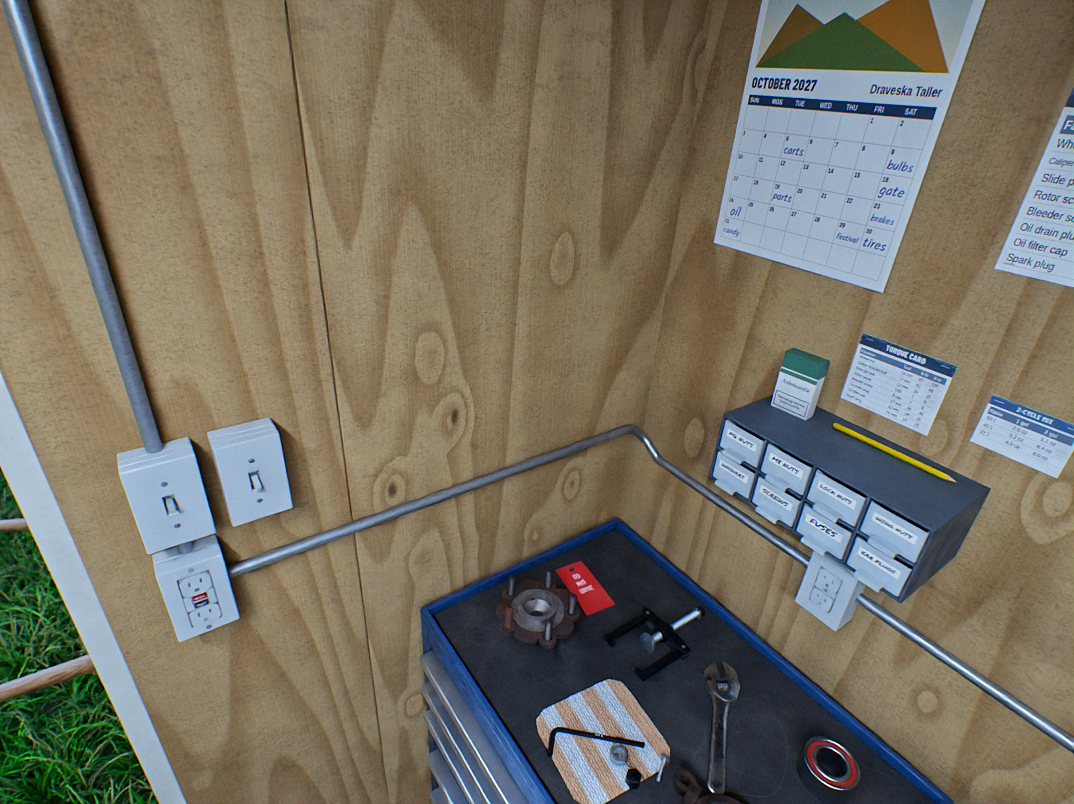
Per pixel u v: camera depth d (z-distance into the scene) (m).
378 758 1.169
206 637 0.822
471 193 0.770
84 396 0.613
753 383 0.966
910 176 0.704
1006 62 0.611
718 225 0.942
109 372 0.617
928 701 0.849
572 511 1.196
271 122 0.607
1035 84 0.597
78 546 0.672
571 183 0.855
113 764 1.581
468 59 0.695
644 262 1.012
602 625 1.030
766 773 0.822
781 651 1.055
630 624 1.009
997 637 0.752
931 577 0.803
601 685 0.925
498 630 1.009
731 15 0.845
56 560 0.665
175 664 0.811
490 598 1.070
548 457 1.051
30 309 0.558
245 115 0.591
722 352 1.003
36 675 1.209
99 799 1.505
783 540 0.976
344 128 0.649
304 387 0.750
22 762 1.429
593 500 1.222
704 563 1.164
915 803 0.798
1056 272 0.618
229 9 0.549
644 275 1.026
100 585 0.706
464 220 0.781
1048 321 0.634
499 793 0.827
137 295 0.603
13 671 1.753
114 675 0.765
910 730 0.884
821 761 0.838
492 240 0.819
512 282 0.869
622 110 0.853
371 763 1.162
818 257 0.819
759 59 0.823
